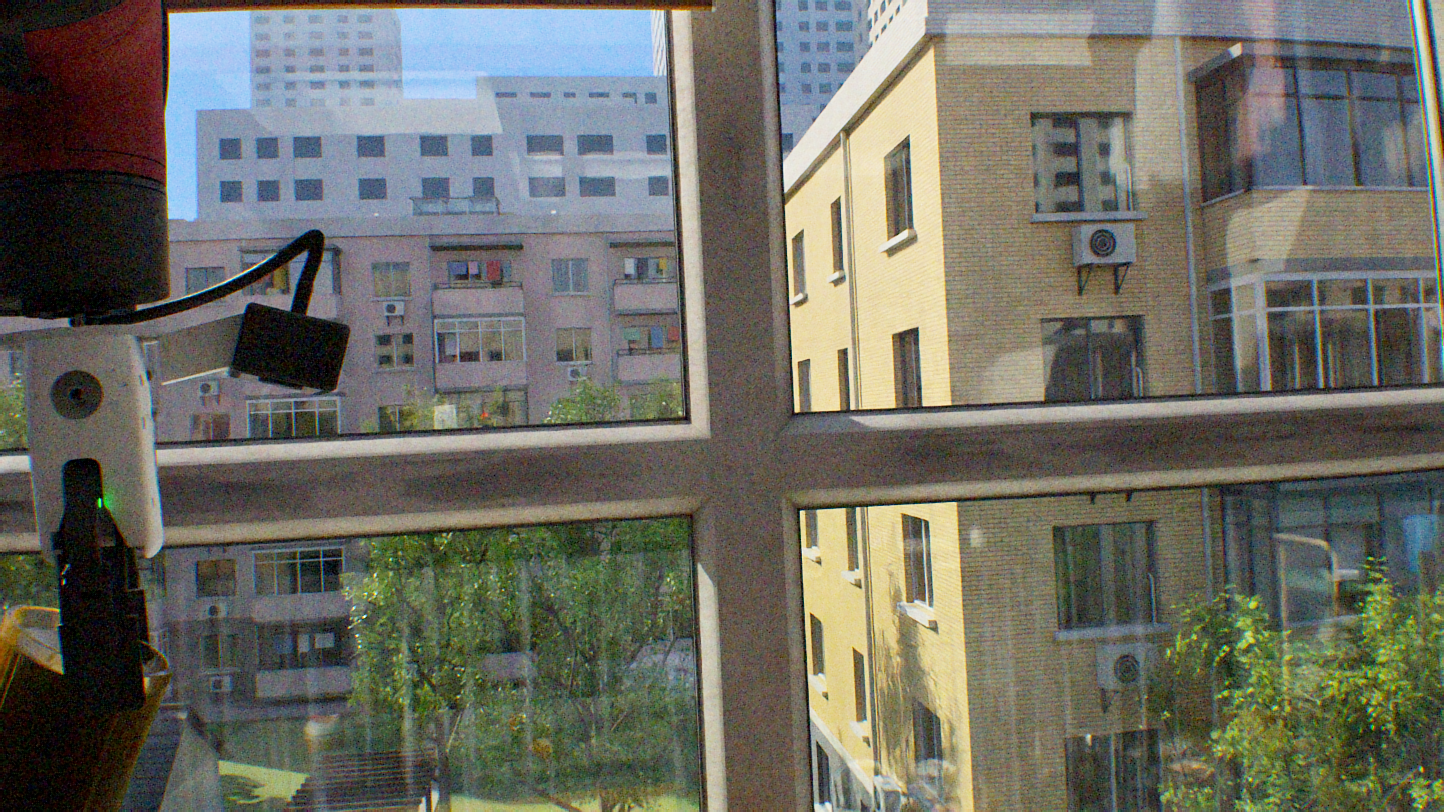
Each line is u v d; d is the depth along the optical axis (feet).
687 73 4.272
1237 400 4.585
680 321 4.311
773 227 4.301
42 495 1.493
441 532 4.153
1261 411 4.534
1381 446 4.605
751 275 4.255
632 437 4.192
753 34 4.289
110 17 1.363
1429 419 4.644
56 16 1.272
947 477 4.337
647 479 4.173
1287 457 4.540
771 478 4.238
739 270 4.249
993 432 4.369
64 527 1.412
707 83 4.257
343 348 1.728
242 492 3.973
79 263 1.551
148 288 1.635
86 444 1.518
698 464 4.202
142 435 1.564
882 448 4.305
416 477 4.058
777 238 4.325
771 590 4.223
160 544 1.613
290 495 3.995
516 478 4.107
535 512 4.143
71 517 1.431
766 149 4.287
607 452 4.156
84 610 1.479
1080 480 4.438
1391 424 4.615
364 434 4.127
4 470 3.865
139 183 1.623
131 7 1.387
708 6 4.005
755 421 4.237
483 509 4.089
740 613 4.203
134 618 1.545
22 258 1.530
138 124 1.619
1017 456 4.379
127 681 1.536
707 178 4.244
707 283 4.230
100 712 1.518
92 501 1.465
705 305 4.226
